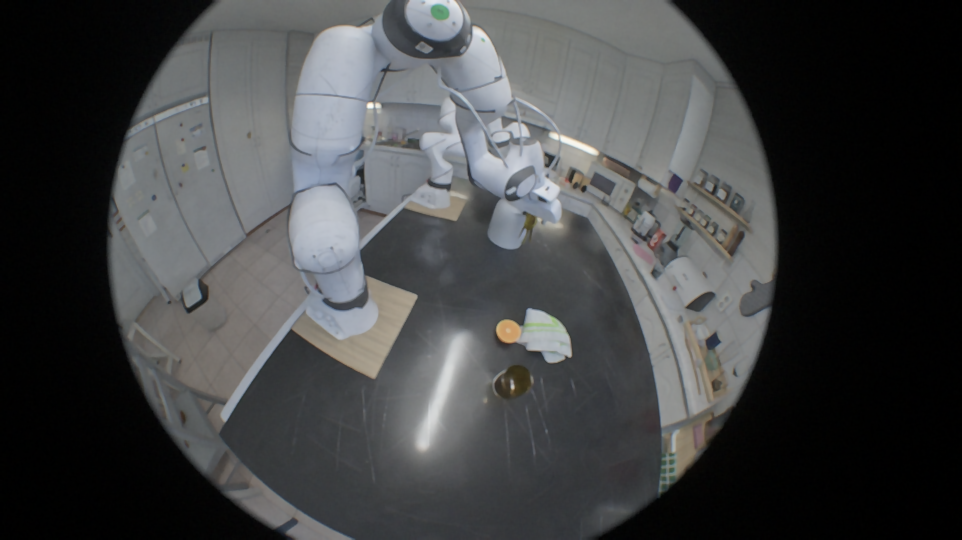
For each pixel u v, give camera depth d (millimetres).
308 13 731
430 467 236
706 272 508
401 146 1895
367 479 189
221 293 1084
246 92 1001
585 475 170
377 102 1810
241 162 1350
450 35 140
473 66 220
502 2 756
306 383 332
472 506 156
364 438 268
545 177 510
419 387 391
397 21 114
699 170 579
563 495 140
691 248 678
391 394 366
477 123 323
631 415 272
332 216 224
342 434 262
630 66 762
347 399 333
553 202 525
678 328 423
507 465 239
